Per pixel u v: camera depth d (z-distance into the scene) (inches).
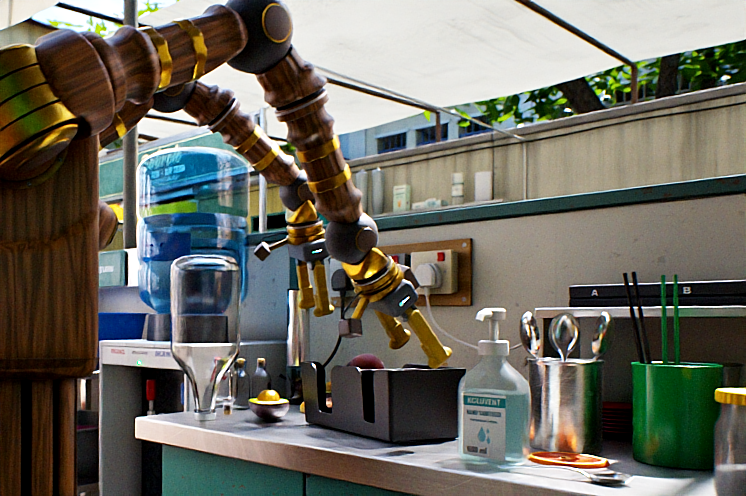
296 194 48.30
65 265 31.21
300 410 53.96
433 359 39.35
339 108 199.86
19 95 25.83
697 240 43.21
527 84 182.14
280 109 34.89
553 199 49.17
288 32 32.26
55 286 31.11
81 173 31.79
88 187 31.89
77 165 31.74
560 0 130.51
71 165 31.67
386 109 204.59
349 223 36.82
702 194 42.82
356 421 43.07
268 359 64.77
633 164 169.64
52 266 31.07
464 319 54.28
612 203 46.43
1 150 26.28
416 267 55.54
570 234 48.61
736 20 141.53
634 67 169.41
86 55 27.05
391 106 201.71
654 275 44.91
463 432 35.42
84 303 31.45
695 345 43.31
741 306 35.87
